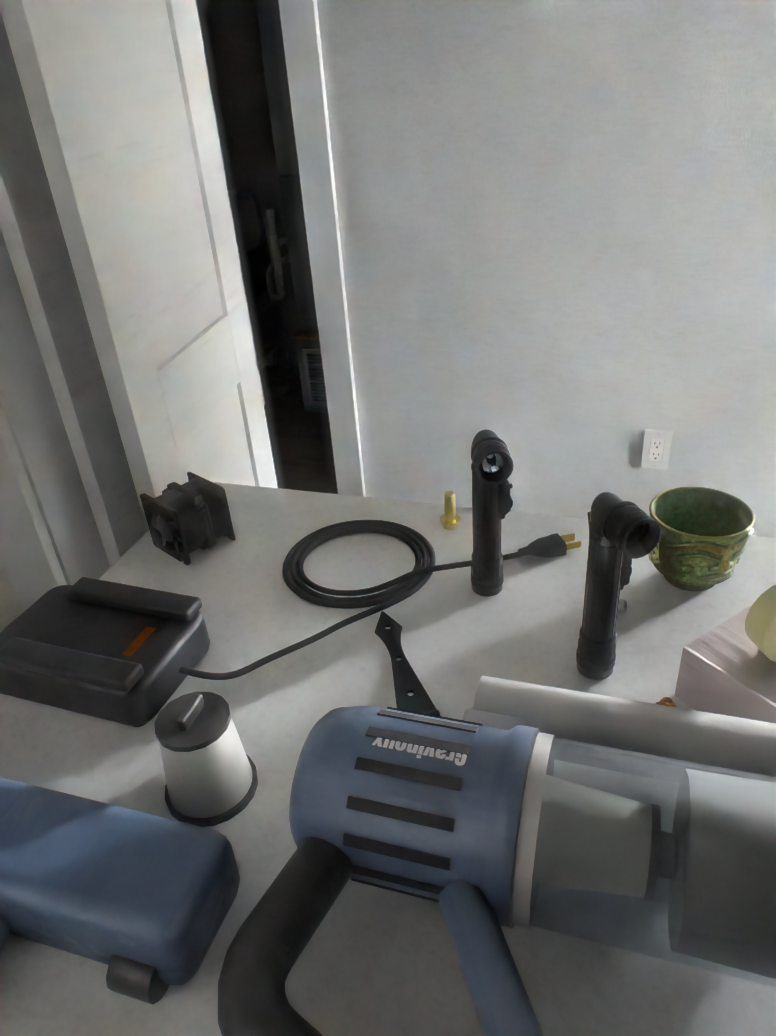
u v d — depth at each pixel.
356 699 0.557
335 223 1.981
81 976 0.400
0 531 1.072
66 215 0.877
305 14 1.747
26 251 0.920
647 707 0.433
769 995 0.370
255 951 0.347
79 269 0.910
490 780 0.374
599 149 1.728
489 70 1.711
